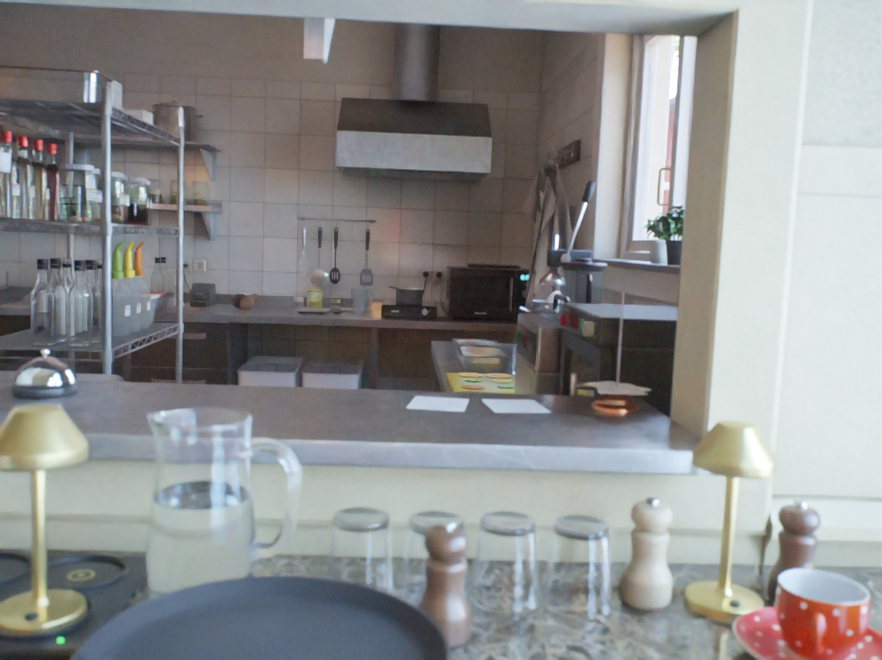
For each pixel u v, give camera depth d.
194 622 0.783
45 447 0.762
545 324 1.912
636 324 1.384
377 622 0.797
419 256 4.947
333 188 4.883
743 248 1.020
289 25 4.779
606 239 3.383
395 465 0.962
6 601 0.818
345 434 0.990
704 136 1.081
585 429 1.069
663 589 0.916
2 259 4.845
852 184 1.022
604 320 1.381
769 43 0.993
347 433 0.995
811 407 1.052
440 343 3.424
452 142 4.312
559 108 4.272
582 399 1.279
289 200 4.880
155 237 4.869
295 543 1.042
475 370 2.623
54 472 1.013
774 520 1.049
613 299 3.060
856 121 1.022
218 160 4.838
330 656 0.730
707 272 1.054
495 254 4.965
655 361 1.392
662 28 1.085
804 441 1.056
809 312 1.039
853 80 1.016
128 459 0.949
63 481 1.013
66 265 2.715
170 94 4.787
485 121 4.452
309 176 4.870
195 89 4.791
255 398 1.186
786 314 1.028
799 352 1.044
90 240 4.855
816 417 1.054
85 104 2.482
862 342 1.046
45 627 0.777
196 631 0.766
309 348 4.978
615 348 1.393
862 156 1.018
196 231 4.876
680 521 1.048
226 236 4.886
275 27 4.777
